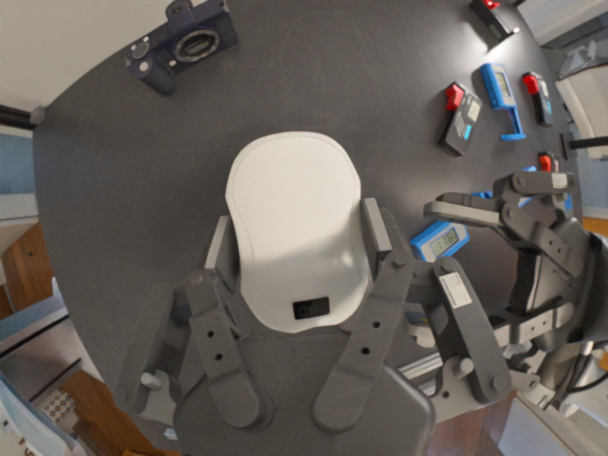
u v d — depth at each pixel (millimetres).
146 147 322
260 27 308
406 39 314
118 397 60
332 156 124
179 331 103
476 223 109
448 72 321
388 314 73
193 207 333
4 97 178
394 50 317
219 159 328
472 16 307
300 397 63
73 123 309
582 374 107
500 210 103
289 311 124
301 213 119
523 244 106
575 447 453
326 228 121
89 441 1123
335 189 123
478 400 53
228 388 59
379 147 332
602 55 861
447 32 313
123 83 307
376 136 331
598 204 1199
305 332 80
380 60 318
